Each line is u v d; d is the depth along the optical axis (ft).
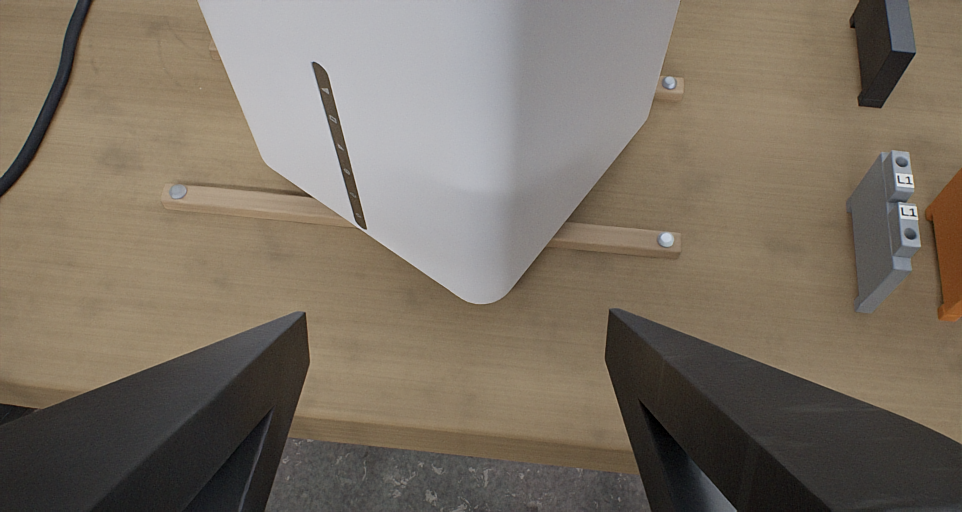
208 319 1.034
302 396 0.993
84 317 1.034
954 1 1.265
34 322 1.030
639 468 0.432
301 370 0.464
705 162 1.137
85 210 1.098
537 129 0.758
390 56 0.673
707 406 0.336
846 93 1.188
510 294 1.051
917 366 1.014
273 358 0.412
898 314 1.043
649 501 0.418
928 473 0.265
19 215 1.094
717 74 1.200
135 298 1.045
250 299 1.045
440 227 0.871
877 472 0.267
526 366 1.010
